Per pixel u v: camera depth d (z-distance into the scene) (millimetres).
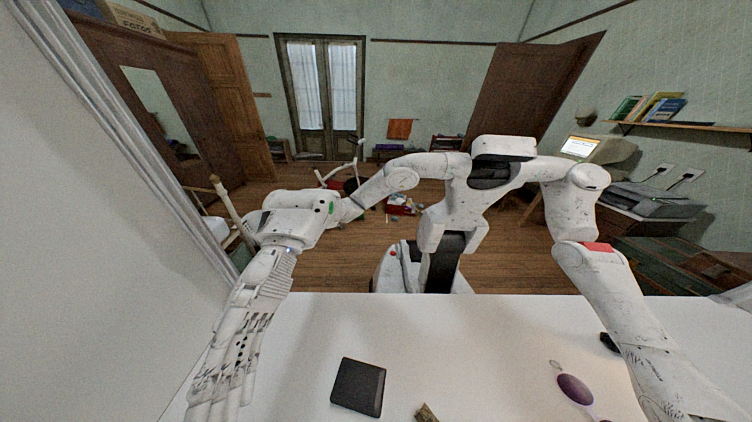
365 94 3374
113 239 312
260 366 476
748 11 1169
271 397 427
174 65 1719
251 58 3043
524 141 432
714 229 1260
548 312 621
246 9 2703
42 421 248
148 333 368
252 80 3225
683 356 306
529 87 2241
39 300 242
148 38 1499
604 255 421
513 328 573
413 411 413
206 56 2044
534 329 572
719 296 666
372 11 2730
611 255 422
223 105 2338
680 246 1225
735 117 1200
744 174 1166
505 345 531
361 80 3280
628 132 1682
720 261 943
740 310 643
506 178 530
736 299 645
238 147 2658
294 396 429
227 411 148
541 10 2569
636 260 1181
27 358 235
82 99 269
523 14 2766
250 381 174
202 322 493
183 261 435
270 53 3007
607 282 386
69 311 267
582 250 428
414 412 411
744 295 632
